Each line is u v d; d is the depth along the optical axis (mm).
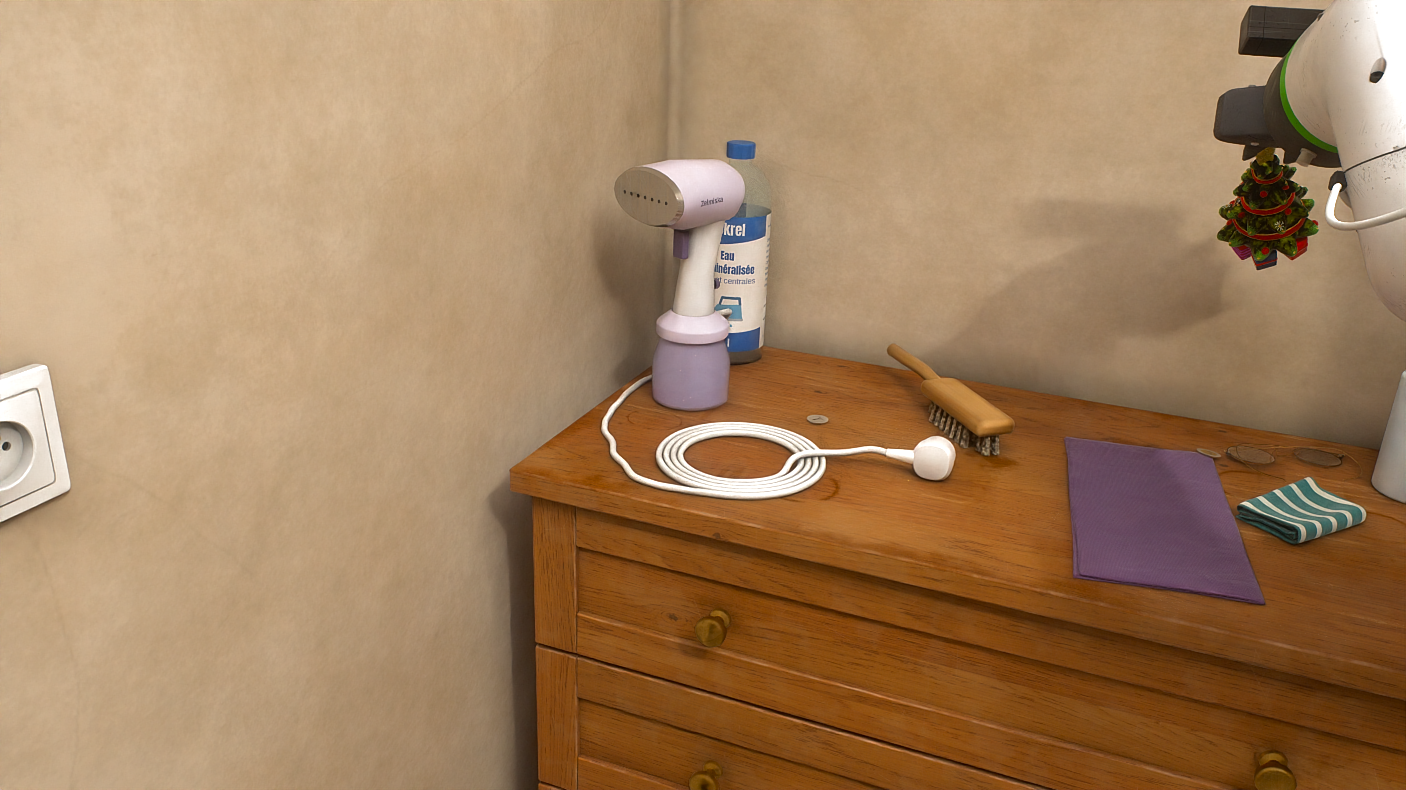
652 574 1110
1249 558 998
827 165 1383
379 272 947
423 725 1140
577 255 1269
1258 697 912
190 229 754
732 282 1356
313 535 928
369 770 1064
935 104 1310
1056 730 999
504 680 1286
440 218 1014
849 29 1319
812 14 1329
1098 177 1270
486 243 1091
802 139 1384
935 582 970
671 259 1504
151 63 703
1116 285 1302
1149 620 909
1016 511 1065
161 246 734
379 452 991
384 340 970
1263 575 972
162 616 791
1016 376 1382
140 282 724
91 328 696
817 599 1039
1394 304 717
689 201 1134
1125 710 967
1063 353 1351
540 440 1264
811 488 1093
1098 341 1331
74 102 659
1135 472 1148
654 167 1153
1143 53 1211
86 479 712
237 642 866
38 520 685
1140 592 938
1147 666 939
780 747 1113
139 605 770
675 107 1430
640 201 1167
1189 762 961
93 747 755
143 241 721
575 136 1217
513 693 1312
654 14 1343
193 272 763
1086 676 970
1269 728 924
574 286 1275
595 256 1311
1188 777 961
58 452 679
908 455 1117
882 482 1111
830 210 1401
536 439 1255
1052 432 1243
